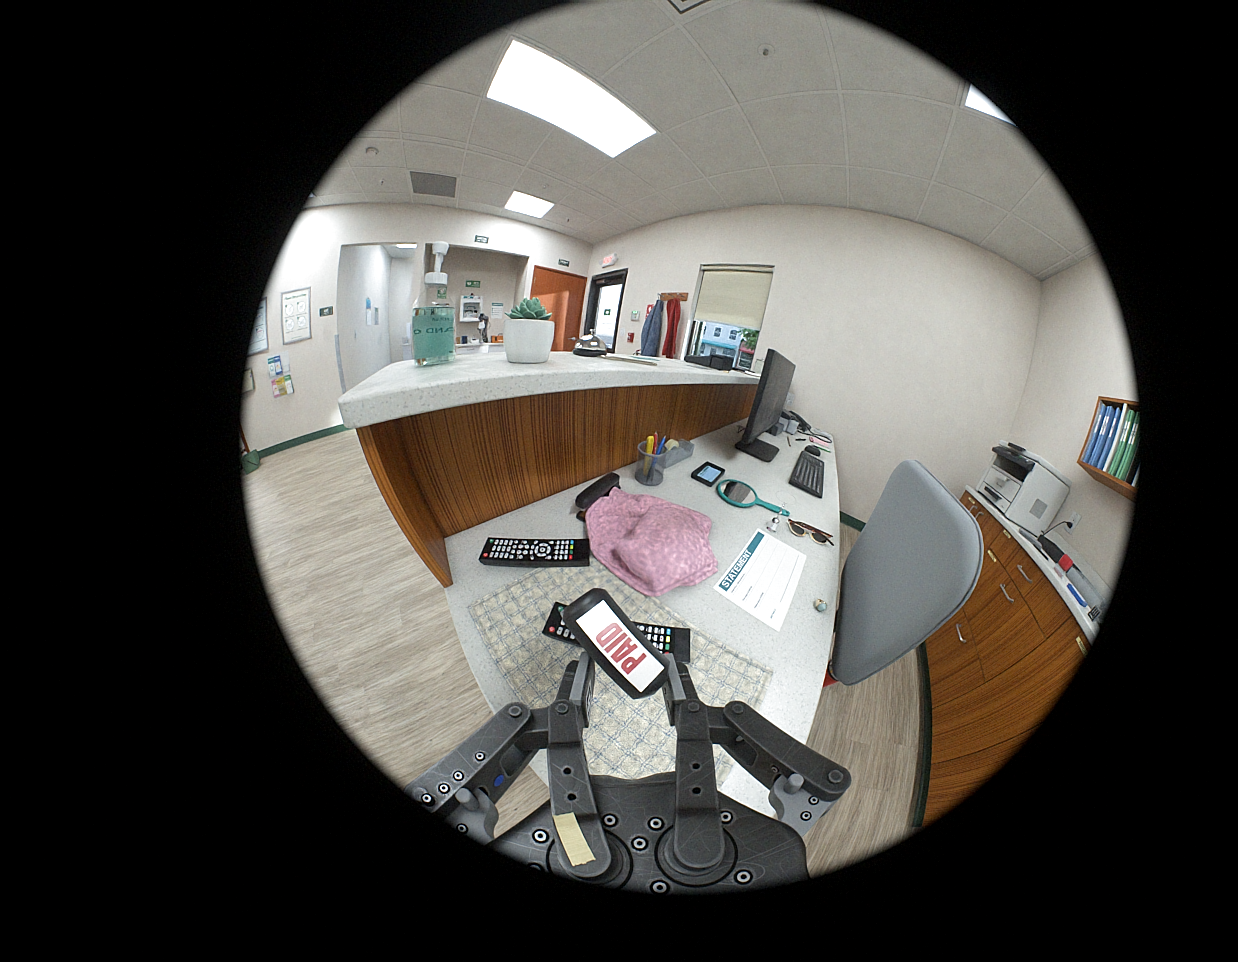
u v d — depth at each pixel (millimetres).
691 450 770
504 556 257
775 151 729
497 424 301
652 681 64
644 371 377
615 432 560
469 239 1369
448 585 181
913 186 467
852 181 729
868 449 1512
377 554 401
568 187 1274
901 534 296
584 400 444
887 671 519
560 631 194
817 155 639
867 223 989
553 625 199
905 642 155
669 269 2183
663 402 681
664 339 2463
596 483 450
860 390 1462
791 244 1422
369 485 634
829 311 1443
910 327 1091
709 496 590
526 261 2272
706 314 2150
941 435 1104
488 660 131
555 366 273
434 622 388
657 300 2289
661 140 774
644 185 1352
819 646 237
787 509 595
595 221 2067
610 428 540
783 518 553
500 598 210
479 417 270
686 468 703
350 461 617
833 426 1658
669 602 298
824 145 535
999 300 512
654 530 364
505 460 333
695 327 2305
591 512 417
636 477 583
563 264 2646
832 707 434
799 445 1182
